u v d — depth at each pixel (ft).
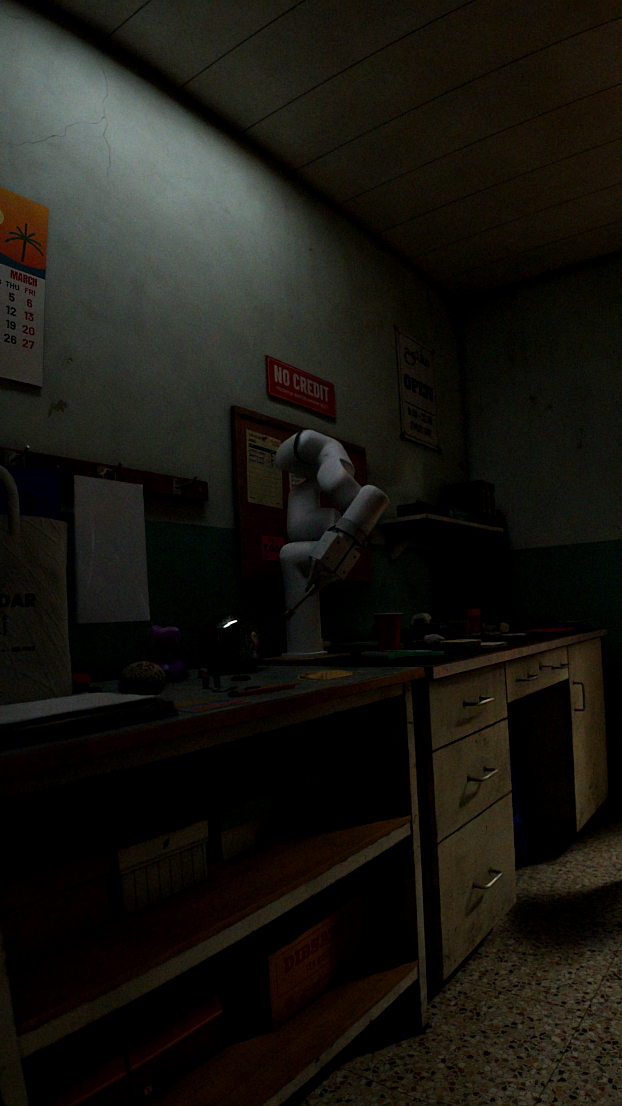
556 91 5.614
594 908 5.807
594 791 7.792
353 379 7.479
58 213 4.380
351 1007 3.654
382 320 8.141
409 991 4.208
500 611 9.684
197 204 5.550
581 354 8.998
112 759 2.425
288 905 3.179
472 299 9.981
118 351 4.787
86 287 4.569
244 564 5.672
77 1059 2.575
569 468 9.100
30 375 4.155
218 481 5.574
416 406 8.708
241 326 5.947
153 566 4.940
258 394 6.083
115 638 4.615
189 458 5.317
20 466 4.041
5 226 4.015
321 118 5.923
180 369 5.295
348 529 4.662
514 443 9.577
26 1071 2.377
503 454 9.677
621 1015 4.141
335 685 3.522
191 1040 3.103
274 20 4.709
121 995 2.343
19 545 3.157
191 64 5.105
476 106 5.827
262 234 6.278
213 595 5.434
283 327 6.464
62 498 4.337
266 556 5.933
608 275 8.761
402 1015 4.377
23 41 4.096
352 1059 3.911
